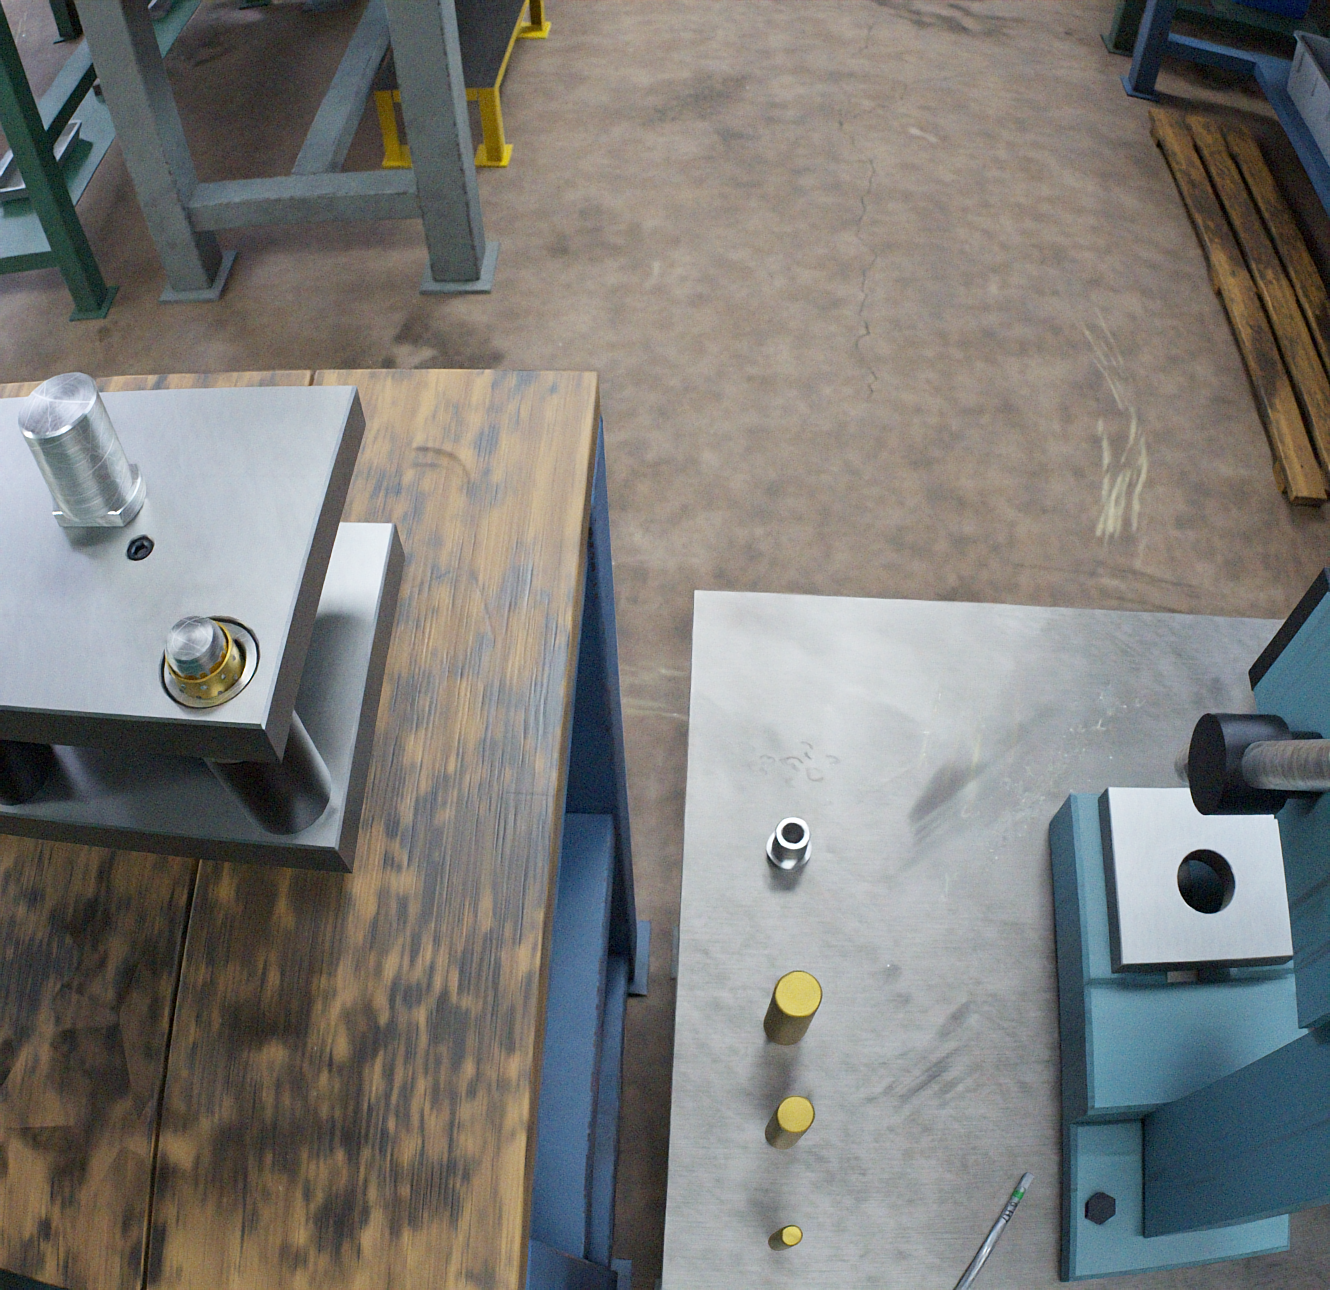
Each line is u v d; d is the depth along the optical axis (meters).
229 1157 0.423
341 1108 0.435
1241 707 0.738
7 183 1.935
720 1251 0.586
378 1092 0.439
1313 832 0.421
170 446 0.441
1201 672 0.751
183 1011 0.452
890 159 2.129
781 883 0.688
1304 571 1.683
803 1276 0.578
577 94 2.233
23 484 0.432
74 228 1.814
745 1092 0.629
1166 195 2.111
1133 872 0.615
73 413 0.378
